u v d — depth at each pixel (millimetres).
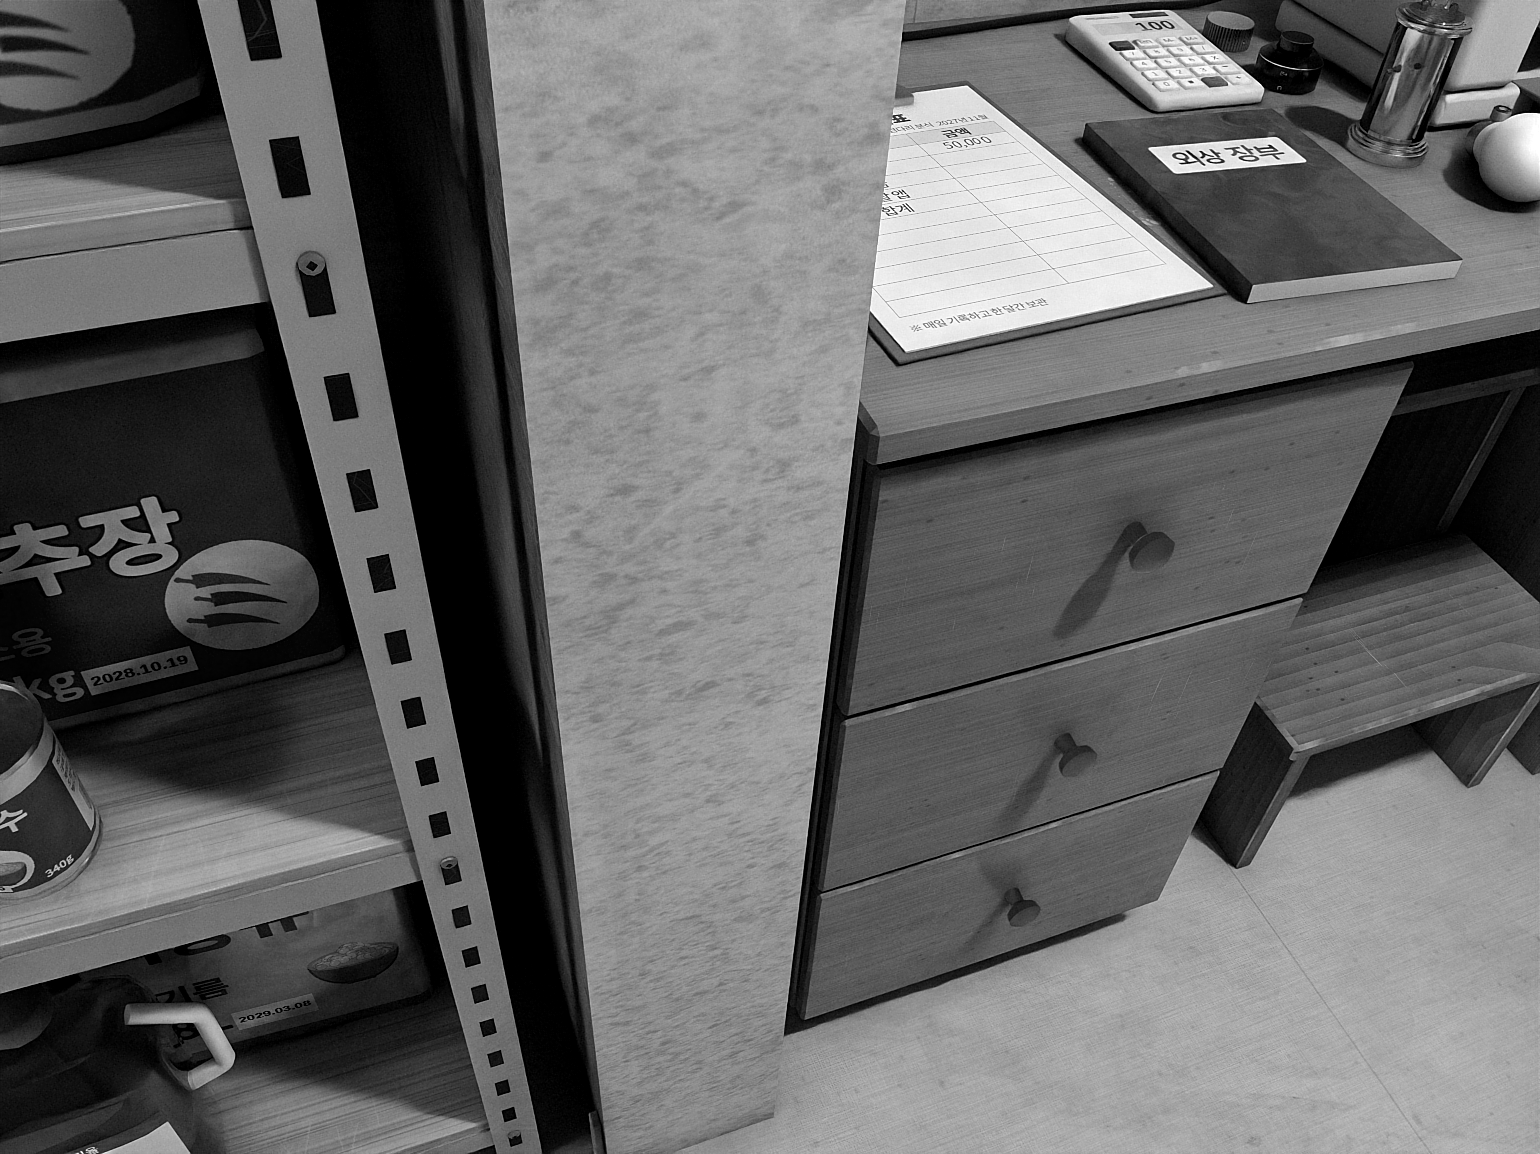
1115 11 1084
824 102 468
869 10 450
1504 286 787
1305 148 882
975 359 697
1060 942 1259
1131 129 888
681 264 493
